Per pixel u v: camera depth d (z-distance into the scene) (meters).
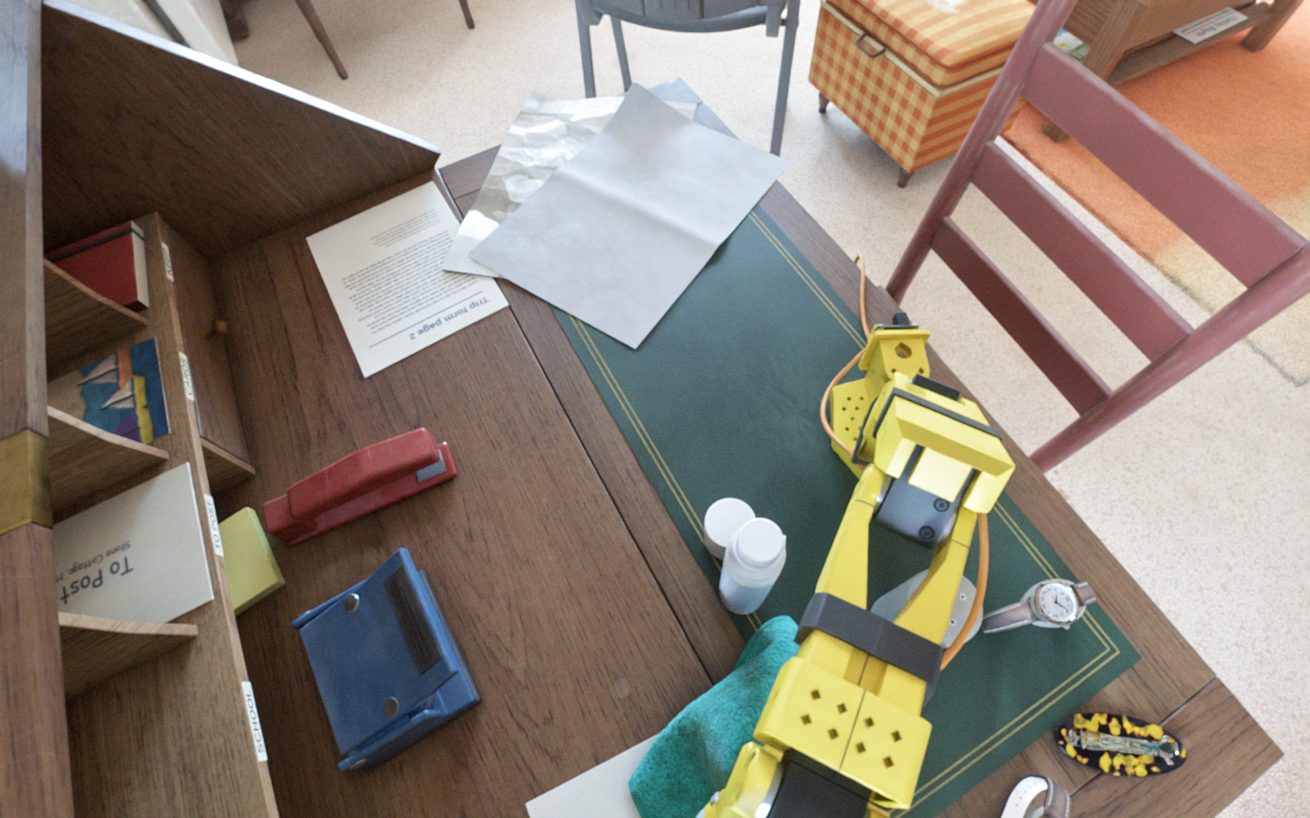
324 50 2.075
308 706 0.410
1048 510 0.460
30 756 0.171
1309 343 1.396
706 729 0.363
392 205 0.630
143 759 0.334
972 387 1.375
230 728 0.341
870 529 0.457
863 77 1.541
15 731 0.175
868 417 0.410
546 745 0.396
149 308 0.488
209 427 0.458
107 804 0.324
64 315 0.436
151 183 0.521
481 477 0.486
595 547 0.457
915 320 1.464
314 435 0.508
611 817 0.376
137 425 0.435
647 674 0.415
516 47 2.034
